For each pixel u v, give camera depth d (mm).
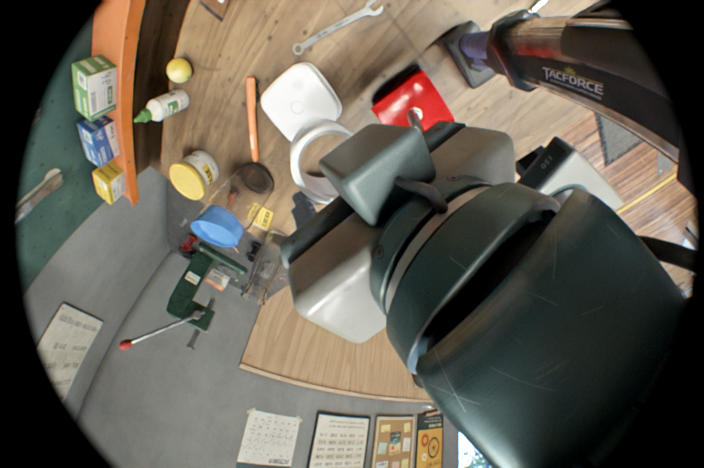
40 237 172
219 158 429
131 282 719
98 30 111
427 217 54
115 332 682
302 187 158
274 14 224
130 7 101
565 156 322
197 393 846
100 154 219
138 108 298
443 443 1706
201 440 712
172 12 201
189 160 382
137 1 102
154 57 249
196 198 428
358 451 1197
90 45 120
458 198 52
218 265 978
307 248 88
